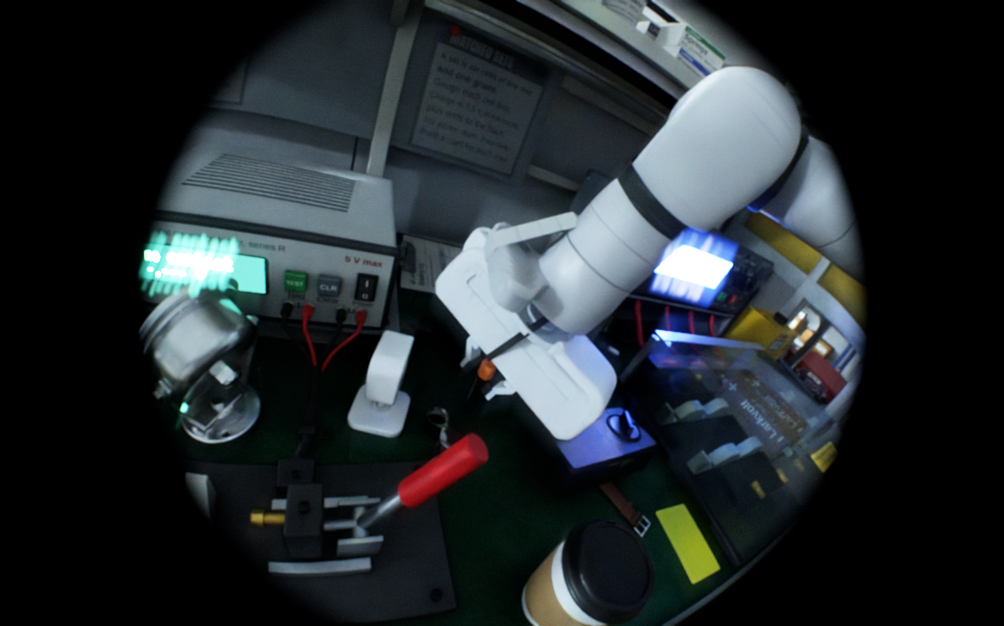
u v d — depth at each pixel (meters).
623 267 0.211
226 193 0.268
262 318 0.288
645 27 0.493
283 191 0.338
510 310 0.213
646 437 0.357
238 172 0.338
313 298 0.291
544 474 0.310
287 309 0.276
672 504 0.359
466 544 0.253
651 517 0.335
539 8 0.325
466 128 0.590
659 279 0.521
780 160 0.145
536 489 0.320
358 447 0.288
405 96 0.527
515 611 0.221
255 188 0.296
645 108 0.712
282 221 0.265
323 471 0.247
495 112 0.587
